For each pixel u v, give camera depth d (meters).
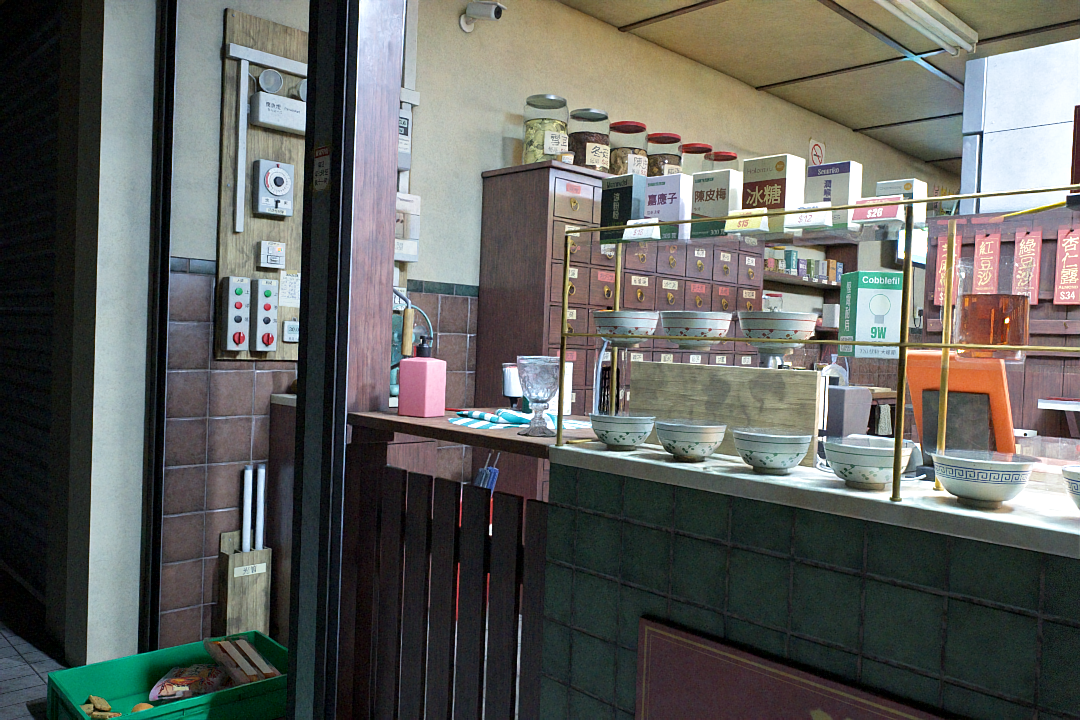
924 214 1.141
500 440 1.576
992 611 0.974
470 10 3.390
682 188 1.389
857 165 1.192
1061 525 0.940
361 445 1.993
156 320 2.641
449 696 1.728
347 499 1.974
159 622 2.683
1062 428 2.320
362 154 1.960
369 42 1.960
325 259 1.919
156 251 2.647
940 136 5.897
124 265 2.606
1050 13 3.741
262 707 2.353
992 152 2.536
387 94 1.999
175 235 2.708
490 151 3.594
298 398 1.999
